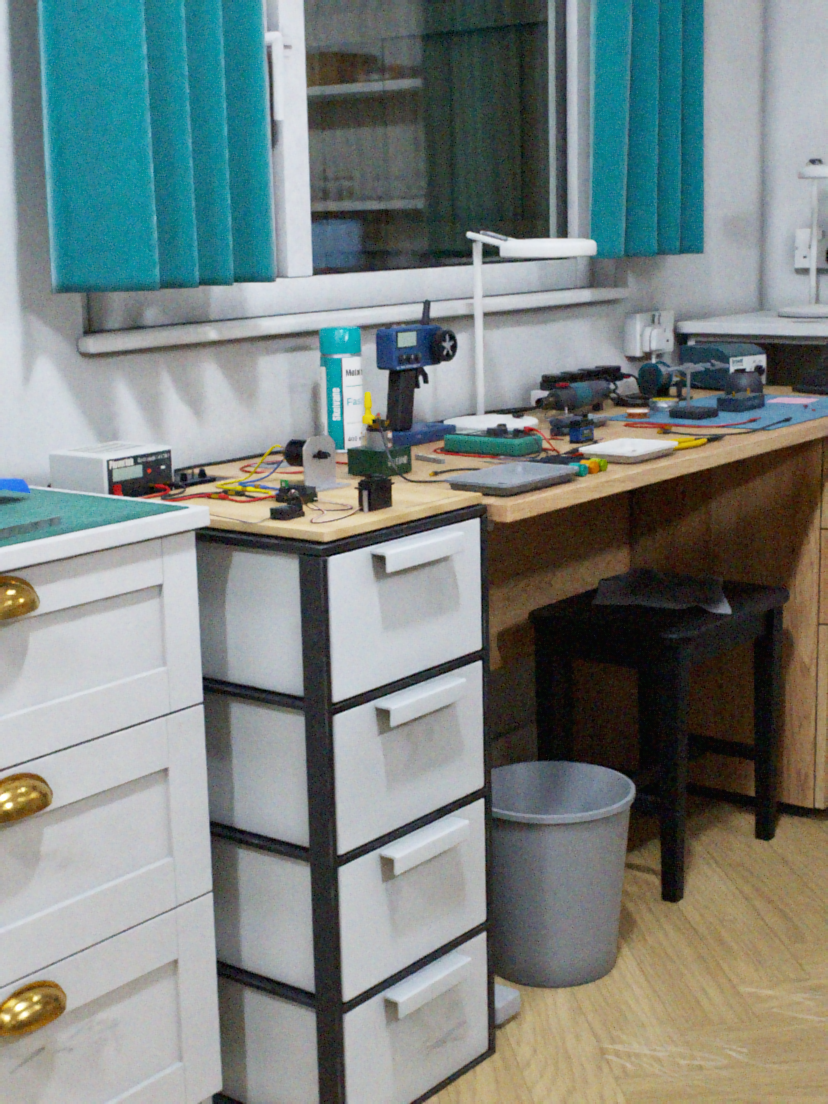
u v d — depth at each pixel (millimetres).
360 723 1963
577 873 2402
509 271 3200
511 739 3249
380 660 1981
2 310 2210
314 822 1951
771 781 2978
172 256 2242
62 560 1762
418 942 2099
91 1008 1870
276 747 1988
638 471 2370
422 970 2112
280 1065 2076
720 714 3152
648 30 3125
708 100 3635
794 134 3809
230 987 2107
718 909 2712
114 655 1845
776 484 3004
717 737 3165
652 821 3108
